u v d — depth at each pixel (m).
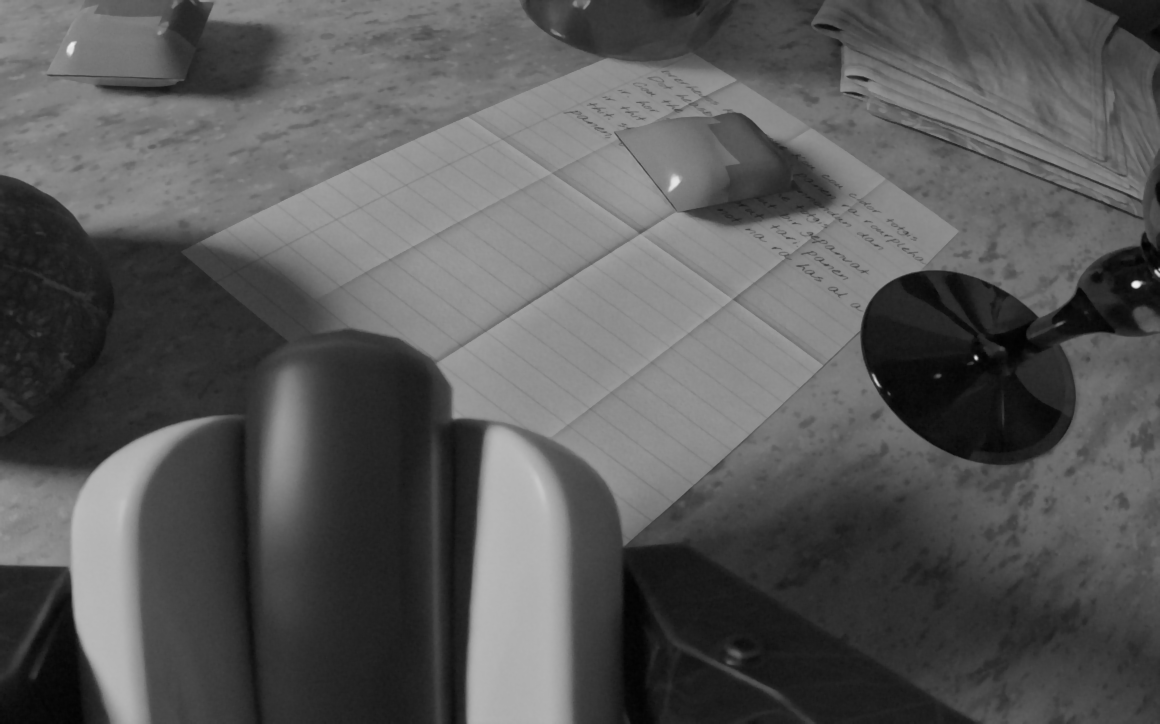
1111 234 0.261
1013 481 0.194
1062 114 0.272
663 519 0.166
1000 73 0.274
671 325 0.191
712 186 0.193
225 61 0.200
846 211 0.227
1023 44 0.294
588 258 0.195
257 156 0.187
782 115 0.242
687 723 0.081
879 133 0.251
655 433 0.175
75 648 0.079
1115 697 0.169
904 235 0.228
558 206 0.201
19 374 0.116
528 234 0.194
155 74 0.178
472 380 0.171
